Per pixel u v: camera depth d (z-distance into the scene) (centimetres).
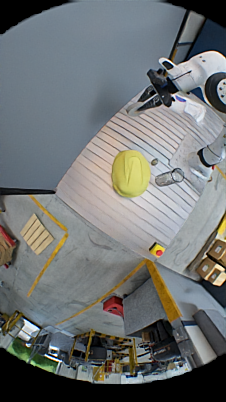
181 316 40.1
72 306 136.3
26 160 31.1
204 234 140.4
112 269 139.2
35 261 138.9
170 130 65.4
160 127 65.4
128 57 27.4
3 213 140.8
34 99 18.5
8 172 25.8
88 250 140.0
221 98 11.1
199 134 65.4
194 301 65.6
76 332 132.1
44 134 31.4
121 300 130.3
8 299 133.0
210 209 141.4
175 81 18.8
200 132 65.5
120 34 13.5
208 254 132.0
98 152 64.8
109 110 56.2
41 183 47.9
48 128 31.1
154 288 103.4
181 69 14.8
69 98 28.5
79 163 65.9
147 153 64.9
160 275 100.2
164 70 59.5
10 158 23.9
